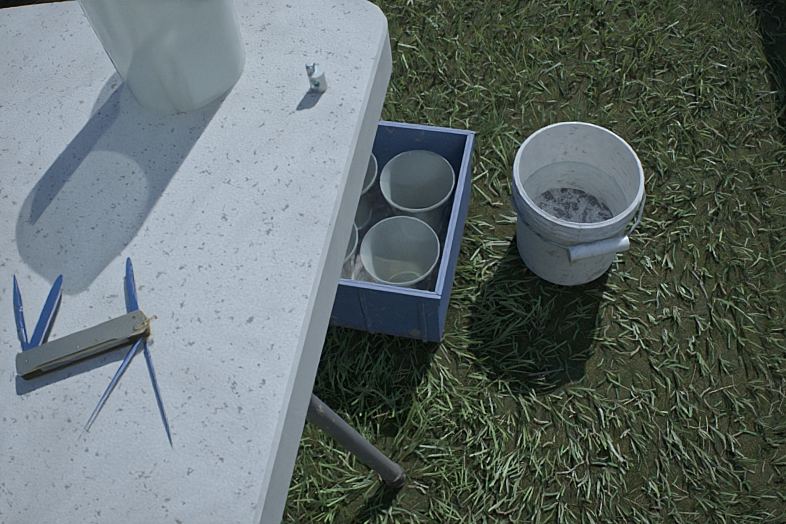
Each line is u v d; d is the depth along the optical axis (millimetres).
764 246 1173
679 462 996
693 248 1187
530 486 1011
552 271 1148
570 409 1069
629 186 1103
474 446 1056
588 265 1117
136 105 441
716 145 1294
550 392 1087
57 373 350
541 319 1151
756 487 955
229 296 363
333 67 439
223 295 364
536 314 1156
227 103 433
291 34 459
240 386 338
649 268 1177
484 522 991
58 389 345
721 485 972
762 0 1490
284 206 388
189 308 362
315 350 373
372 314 1109
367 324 1135
